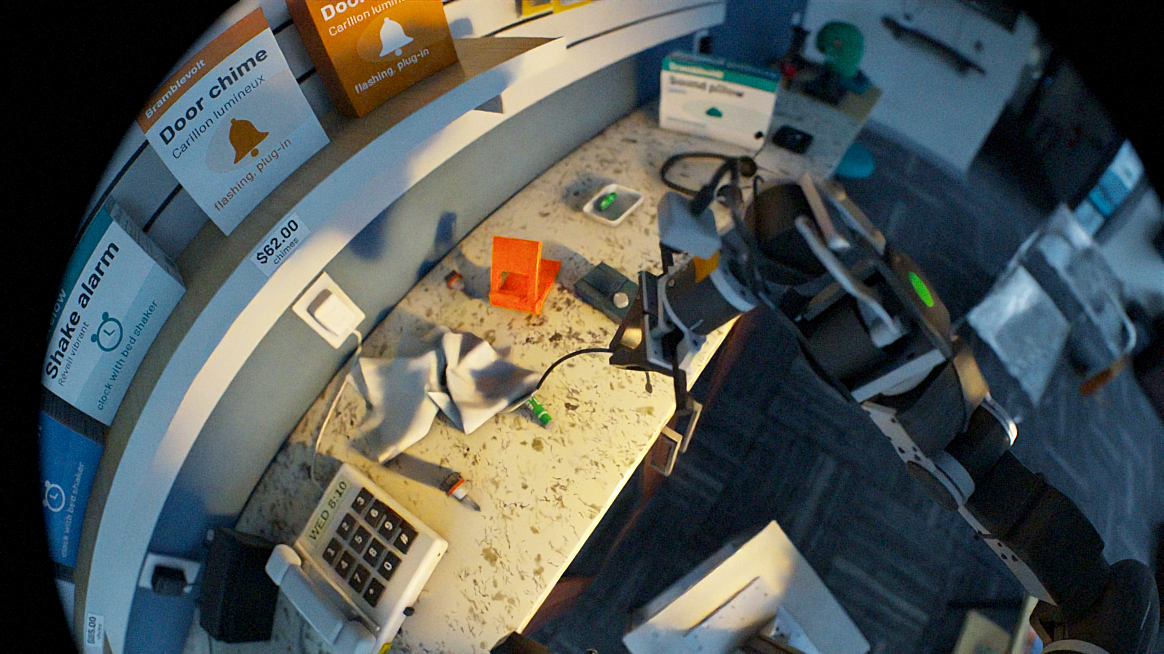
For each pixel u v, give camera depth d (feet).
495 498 1.548
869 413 0.862
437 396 1.605
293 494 1.567
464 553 1.476
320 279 1.415
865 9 4.616
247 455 1.470
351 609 1.292
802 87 3.526
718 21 2.331
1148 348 4.309
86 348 0.354
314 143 0.752
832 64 2.941
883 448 4.612
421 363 1.666
